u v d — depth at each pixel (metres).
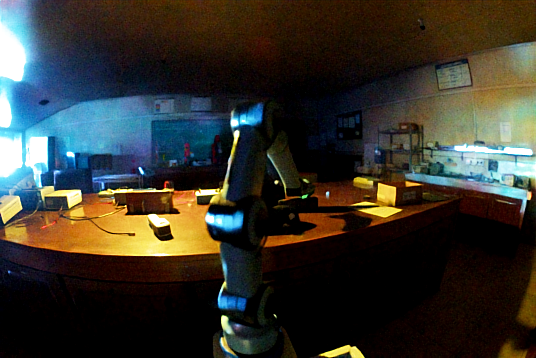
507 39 1.302
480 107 2.299
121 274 0.599
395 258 1.042
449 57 2.654
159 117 5.808
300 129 7.335
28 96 2.489
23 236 0.456
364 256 0.950
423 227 1.122
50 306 0.443
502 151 1.845
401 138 4.166
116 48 2.488
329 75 4.751
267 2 2.039
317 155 7.636
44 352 0.350
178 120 5.987
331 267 0.886
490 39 1.565
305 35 2.891
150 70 3.788
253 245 0.440
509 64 1.531
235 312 0.457
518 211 1.345
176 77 4.504
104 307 0.564
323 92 6.397
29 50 1.242
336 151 6.592
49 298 0.447
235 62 3.984
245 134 0.494
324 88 5.936
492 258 1.522
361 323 1.029
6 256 0.337
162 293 0.654
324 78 5.002
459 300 1.142
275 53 3.612
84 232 0.706
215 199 0.455
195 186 4.550
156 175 4.242
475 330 0.737
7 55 0.882
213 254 0.706
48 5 0.787
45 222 0.686
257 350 0.453
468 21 1.475
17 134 3.693
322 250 0.862
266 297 0.478
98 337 0.540
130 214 1.050
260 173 0.498
